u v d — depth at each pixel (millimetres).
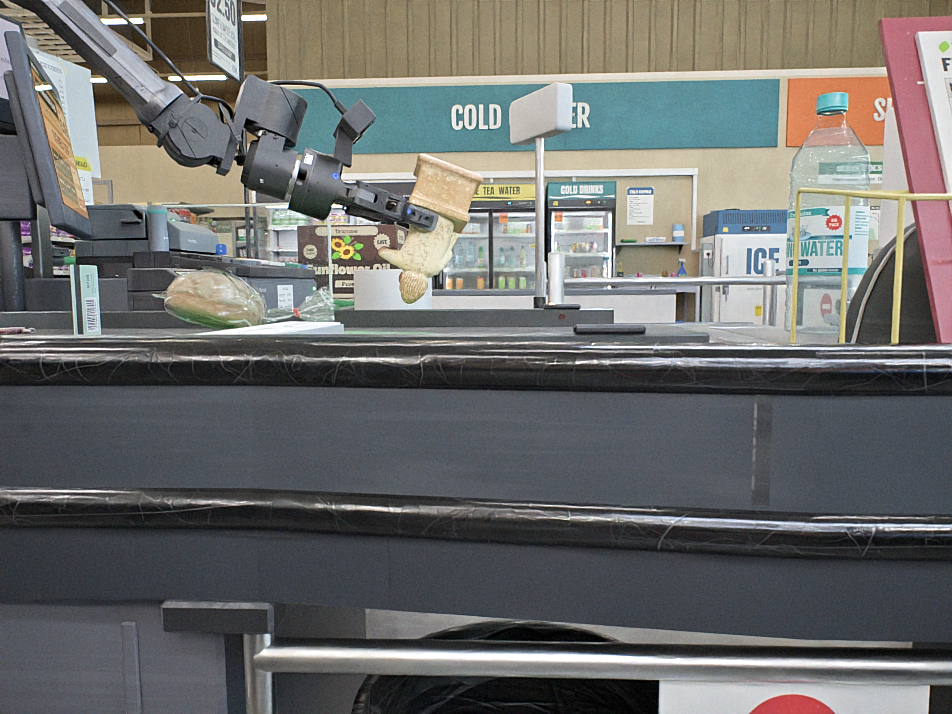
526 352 437
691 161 8017
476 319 987
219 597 497
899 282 435
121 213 1461
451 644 499
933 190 489
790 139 7913
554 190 7418
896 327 438
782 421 421
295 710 709
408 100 8072
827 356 408
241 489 482
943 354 406
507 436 449
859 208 790
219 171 794
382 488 467
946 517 417
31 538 499
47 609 532
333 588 485
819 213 793
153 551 496
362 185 780
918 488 419
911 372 403
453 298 5254
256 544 492
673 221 8094
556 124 932
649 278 2600
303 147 8183
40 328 1019
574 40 8005
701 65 7965
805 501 423
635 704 888
